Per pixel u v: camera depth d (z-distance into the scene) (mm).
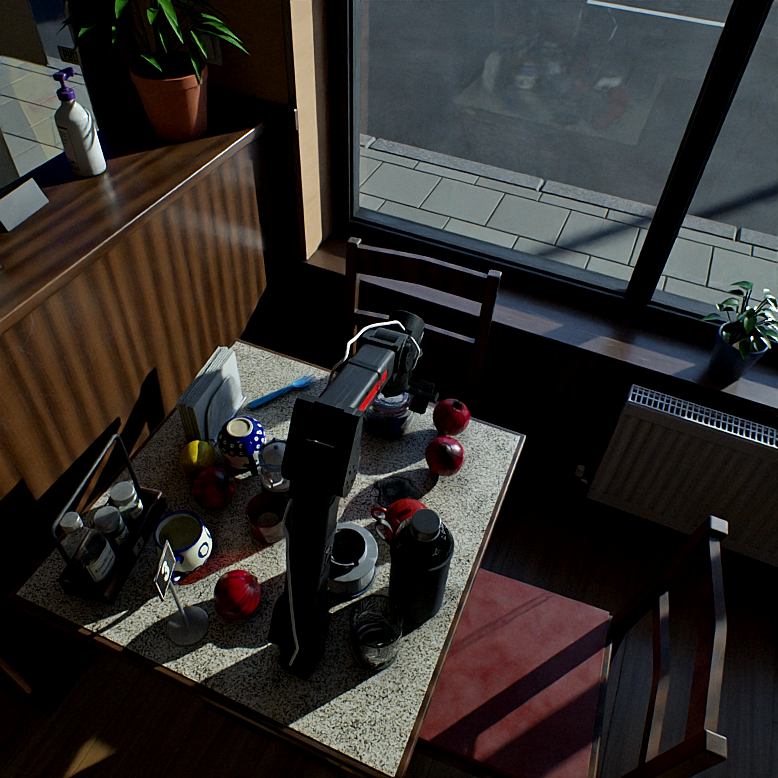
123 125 1614
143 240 1402
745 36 1325
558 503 2145
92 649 1726
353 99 1786
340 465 819
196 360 1744
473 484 1278
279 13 1518
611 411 1895
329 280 2009
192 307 1649
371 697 1002
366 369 918
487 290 1562
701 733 879
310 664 1000
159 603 1090
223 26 1421
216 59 1650
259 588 1066
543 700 1278
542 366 1889
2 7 1895
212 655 1036
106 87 1906
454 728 1237
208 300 1706
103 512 1097
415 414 1395
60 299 1241
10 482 1272
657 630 1191
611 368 1794
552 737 1233
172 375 1663
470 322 1891
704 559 1090
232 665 1027
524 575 1965
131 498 1128
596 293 1850
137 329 1478
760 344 1574
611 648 1380
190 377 1743
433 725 1239
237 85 1691
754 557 1879
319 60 1680
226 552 1158
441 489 1268
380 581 1133
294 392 1425
